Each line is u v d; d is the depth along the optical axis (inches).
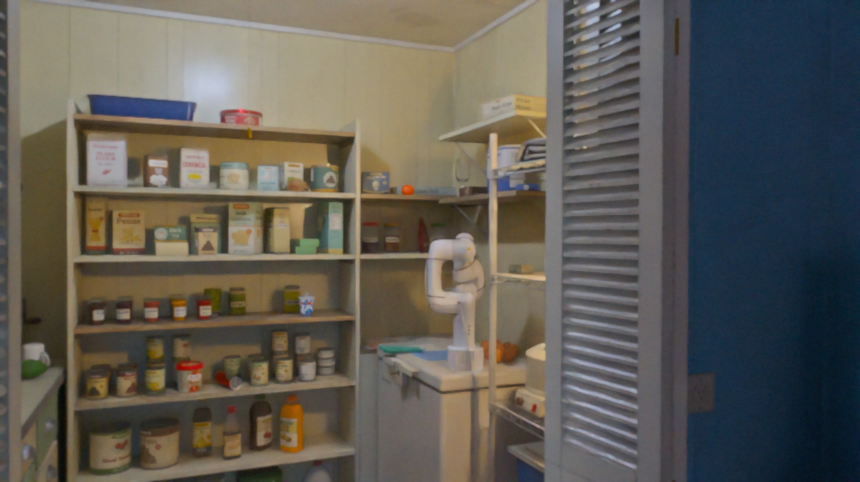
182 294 112.12
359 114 127.20
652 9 41.19
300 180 113.38
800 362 57.78
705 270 53.31
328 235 115.03
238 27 118.14
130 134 111.37
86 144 108.78
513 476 92.88
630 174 43.63
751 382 55.46
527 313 107.92
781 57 56.47
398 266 130.69
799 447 57.84
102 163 102.33
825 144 58.71
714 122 53.52
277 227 112.45
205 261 116.33
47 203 106.65
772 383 56.45
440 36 126.98
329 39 124.72
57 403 99.85
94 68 109.13
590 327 46.31
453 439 89.11
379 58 128.68
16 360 36.18
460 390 90.24
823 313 58.85
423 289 132.87
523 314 109.13
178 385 106.24
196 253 106.95
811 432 58.43
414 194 123.32
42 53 106.16
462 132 109.62
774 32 56.11
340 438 121.33
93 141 102.01
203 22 115.48
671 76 40.81
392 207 130.06
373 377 115.92
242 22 117.72
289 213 113.61
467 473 90.00
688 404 52.34
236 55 118.05
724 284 54.14
